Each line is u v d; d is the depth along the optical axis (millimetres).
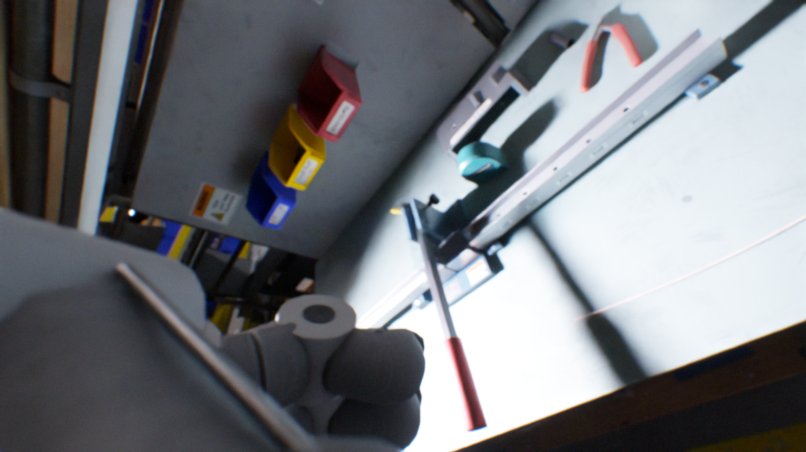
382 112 706
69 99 353
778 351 669
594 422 880
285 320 93
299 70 611
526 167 503
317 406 106
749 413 826
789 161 279
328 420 109
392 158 802
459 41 627
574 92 476
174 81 584
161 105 610
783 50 305
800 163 274
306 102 612
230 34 548
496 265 490
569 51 507
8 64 323
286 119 661
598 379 340
